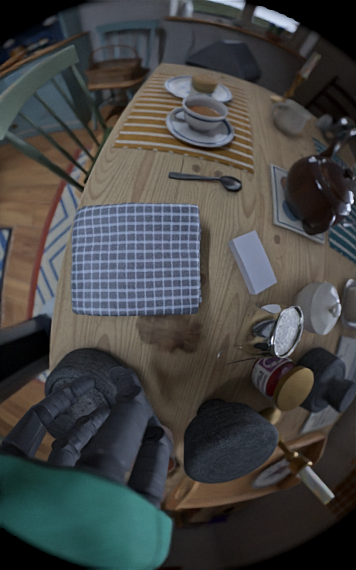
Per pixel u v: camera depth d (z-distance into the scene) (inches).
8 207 39.15
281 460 10.18
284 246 11.38
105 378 8.16
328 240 11.66
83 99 31.06
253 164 11.32
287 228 11.04
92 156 22.80
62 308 10.61
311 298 8.77
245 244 10.38
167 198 11.05
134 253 8.25
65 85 20.93
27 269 39.33
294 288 11.36
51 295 39.36
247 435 5.77
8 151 39.10
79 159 40.23
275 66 15.01
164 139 11.04
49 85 19.15
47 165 14.26
